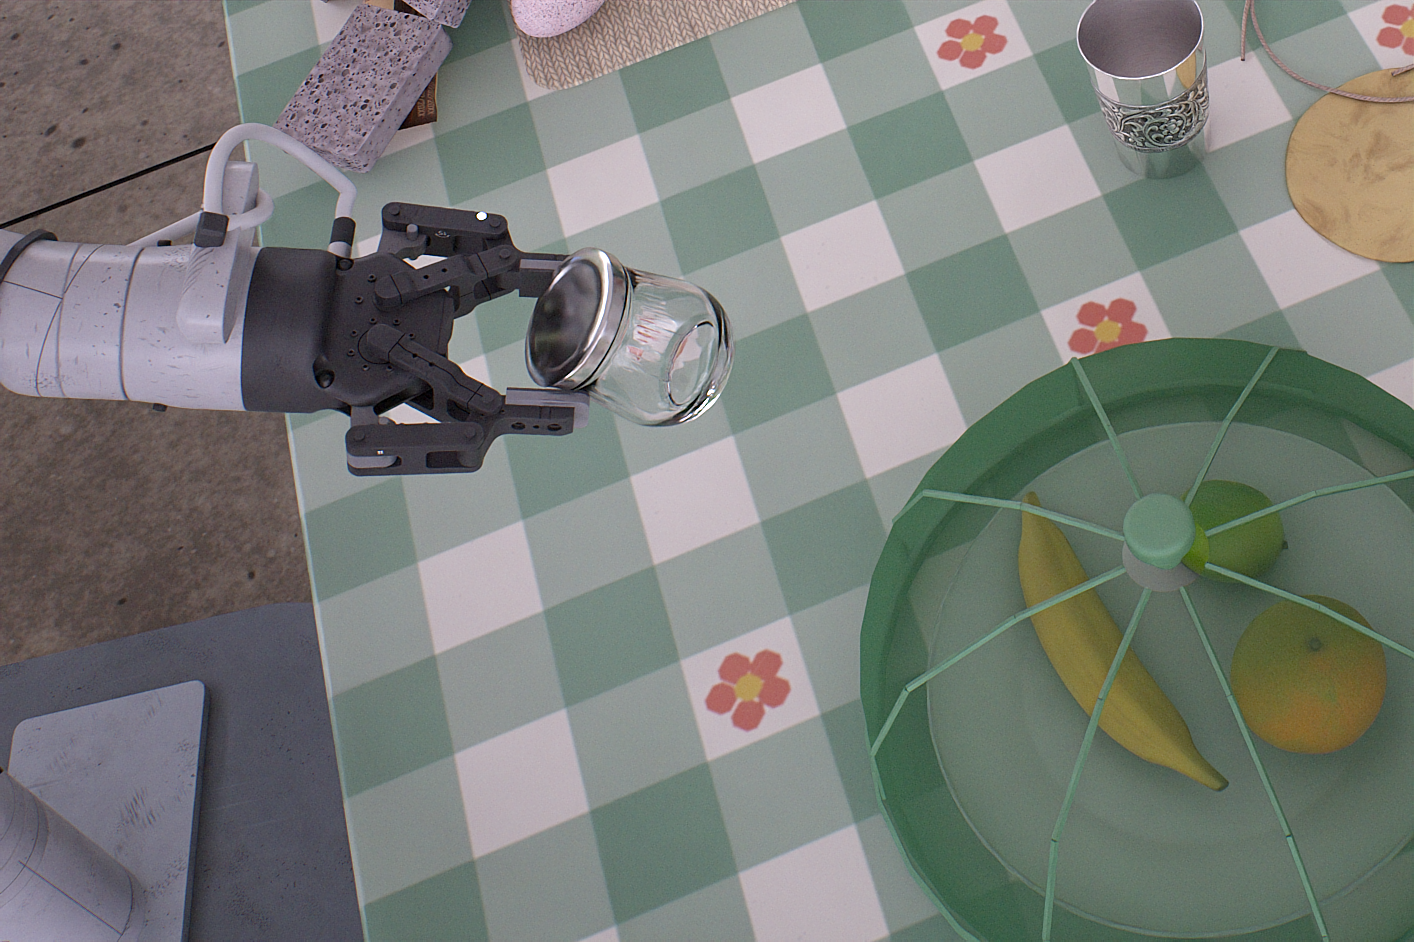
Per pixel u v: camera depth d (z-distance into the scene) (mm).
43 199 2544
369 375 1046
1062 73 1425
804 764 1157
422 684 1224
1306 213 1321
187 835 1674
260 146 1502
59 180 2559
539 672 1217
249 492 2239
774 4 1502
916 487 1251
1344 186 1329
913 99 1432
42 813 1540
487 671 1222
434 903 1143
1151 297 1305
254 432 2286
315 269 1049
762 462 1278
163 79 2635
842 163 1408
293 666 1762
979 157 1393
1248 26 1424
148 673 1780
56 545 2238
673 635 1217
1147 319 1296
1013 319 1312
